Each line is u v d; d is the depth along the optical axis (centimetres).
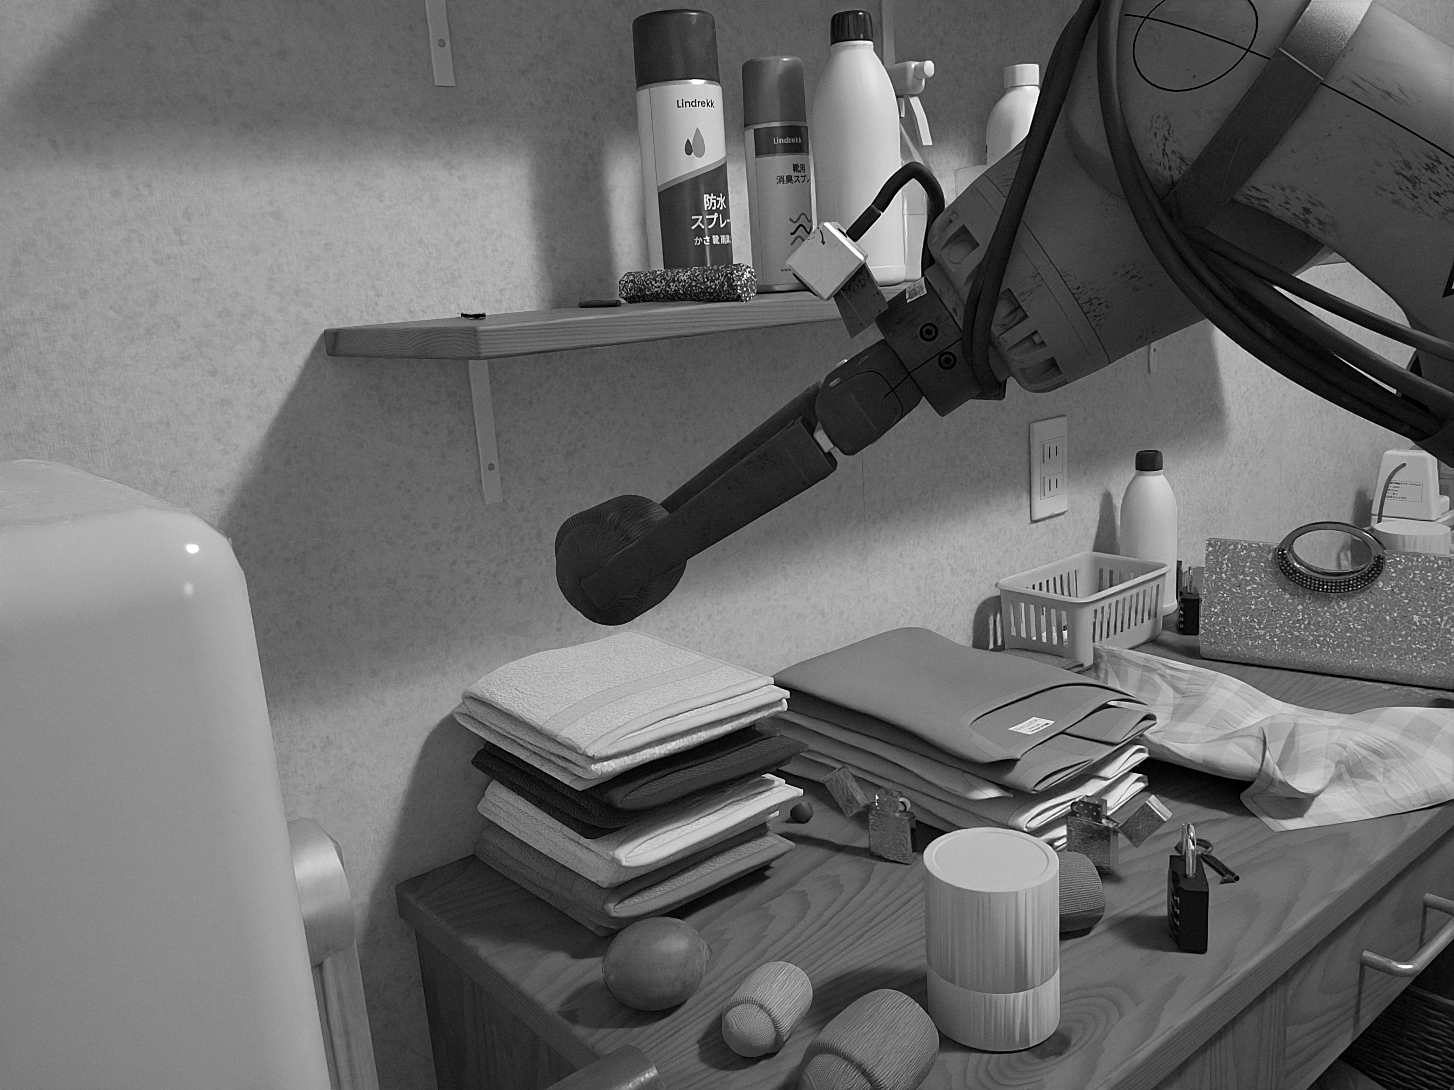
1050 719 101.1
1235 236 46.6
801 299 83.9
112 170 76.0
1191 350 162.4
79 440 76.8
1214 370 167.0
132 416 78.6
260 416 83.9
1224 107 42.3
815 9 111.7
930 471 130.9
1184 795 100.8
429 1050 99.6
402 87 87.4
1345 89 40.7
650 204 91.7
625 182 100.7
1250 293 42.5
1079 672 129.5
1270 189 42.1
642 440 105.4
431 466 92.8
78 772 15.3
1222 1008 74.8
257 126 81.3
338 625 89.6
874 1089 63.0
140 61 76.2
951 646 116.3
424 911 91.1
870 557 126.5
